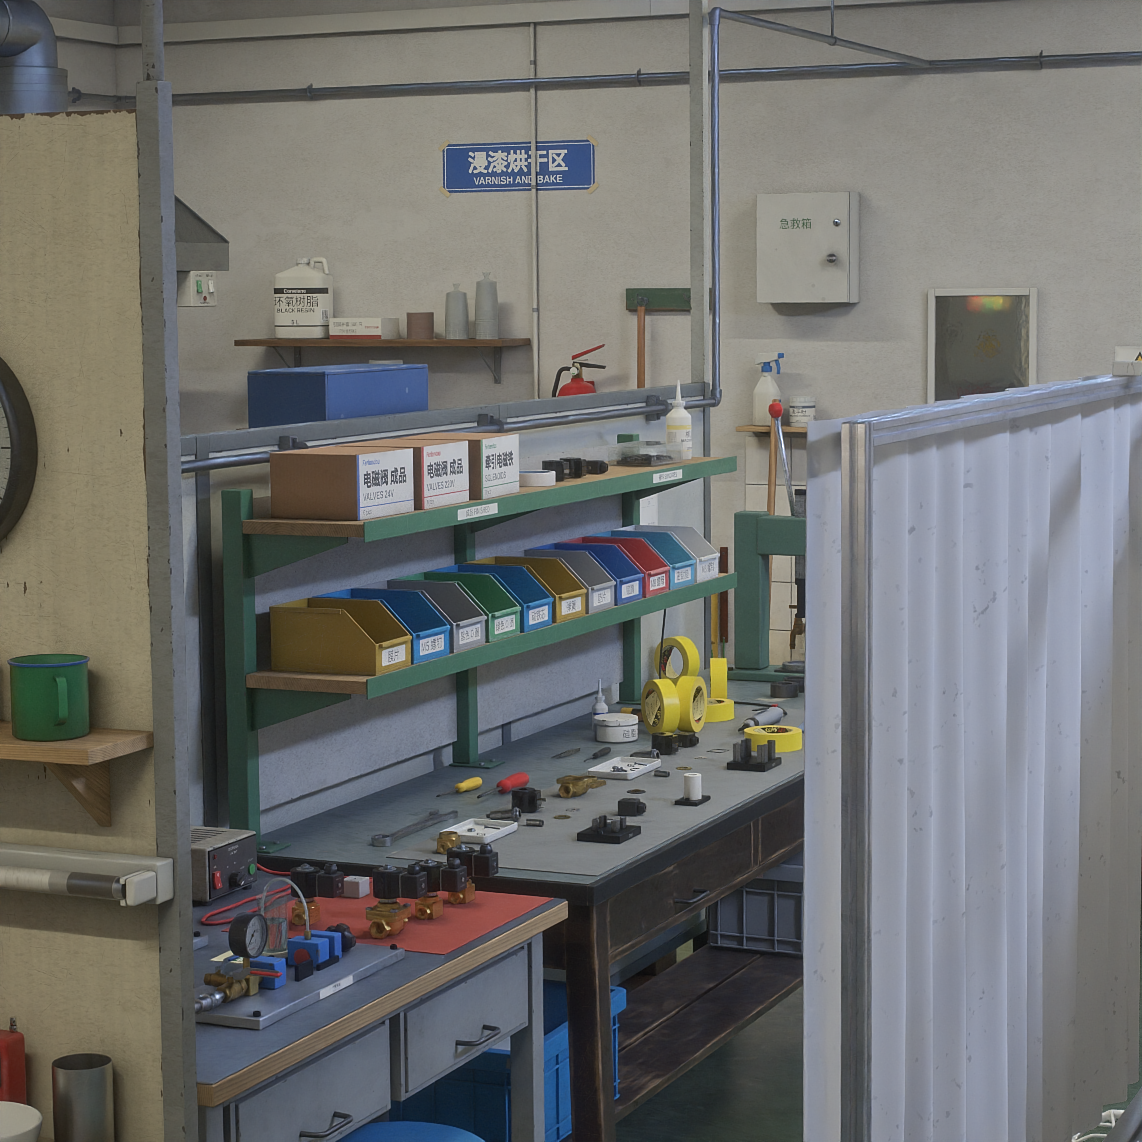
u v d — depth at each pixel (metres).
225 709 4.604
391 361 8.860
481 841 4.543
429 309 8.952
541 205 8.746
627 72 8.575
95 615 3.115
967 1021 2.551
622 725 5.536
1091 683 2.983
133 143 3.028
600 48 8.604
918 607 2.315
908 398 8.303
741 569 6.402
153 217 3.020
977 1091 2.568
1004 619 2.571
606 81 8.608
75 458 3.104
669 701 5.585
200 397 9.354
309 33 8.986
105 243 3.057
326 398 5.003
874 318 8.322
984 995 2.567
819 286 8.257
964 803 2.524
